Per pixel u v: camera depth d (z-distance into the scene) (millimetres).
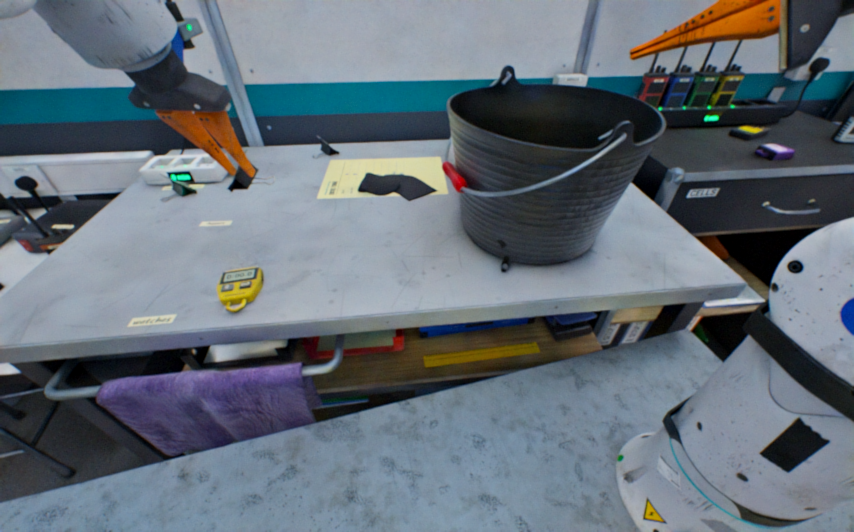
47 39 803
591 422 524
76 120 916
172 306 531
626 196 799
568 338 961
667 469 385
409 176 859
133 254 626
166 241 657
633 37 946
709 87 957
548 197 490
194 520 428
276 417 571
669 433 386
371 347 937
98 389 481
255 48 861
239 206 754
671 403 547
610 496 450
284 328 516
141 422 533
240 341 522
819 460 253
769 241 1246
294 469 472
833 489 262
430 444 498
